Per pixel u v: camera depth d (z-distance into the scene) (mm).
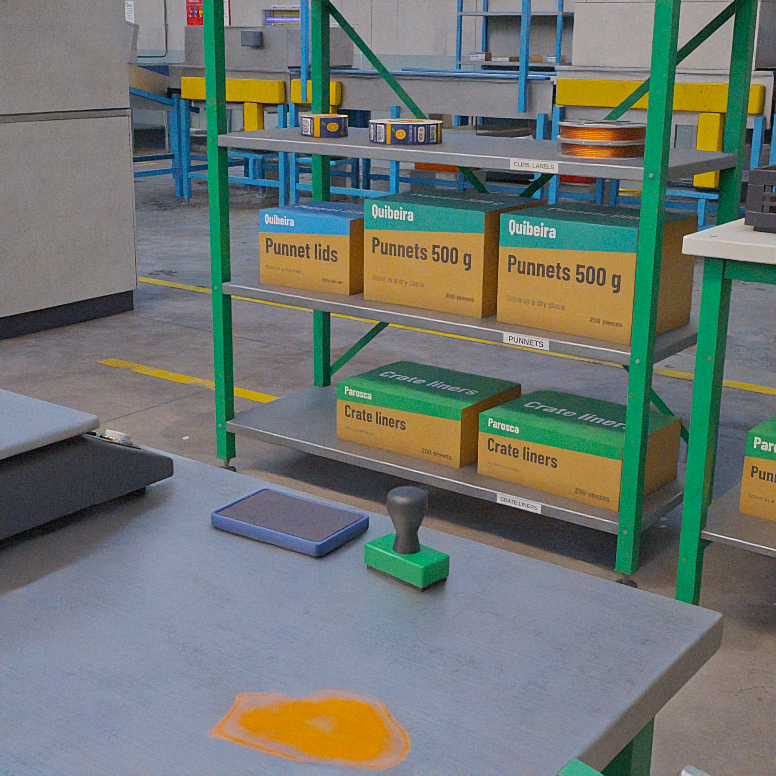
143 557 951
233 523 993
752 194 2315
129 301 5478
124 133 5256
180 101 8546
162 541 982
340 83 7732
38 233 4980
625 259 2647
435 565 899
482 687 767
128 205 5347
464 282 2932
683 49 2875
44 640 820
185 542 980
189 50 8466
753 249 2206
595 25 6625
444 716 734
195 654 804
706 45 6288
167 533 998
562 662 799
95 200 5192
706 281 2315
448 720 729
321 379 3761
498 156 2712
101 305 5348
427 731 718
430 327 2926
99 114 5128
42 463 969
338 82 7717
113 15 5096
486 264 2901
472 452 3107
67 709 737
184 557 952
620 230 2639
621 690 765
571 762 608
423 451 3124
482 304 2919
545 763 687
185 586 902
